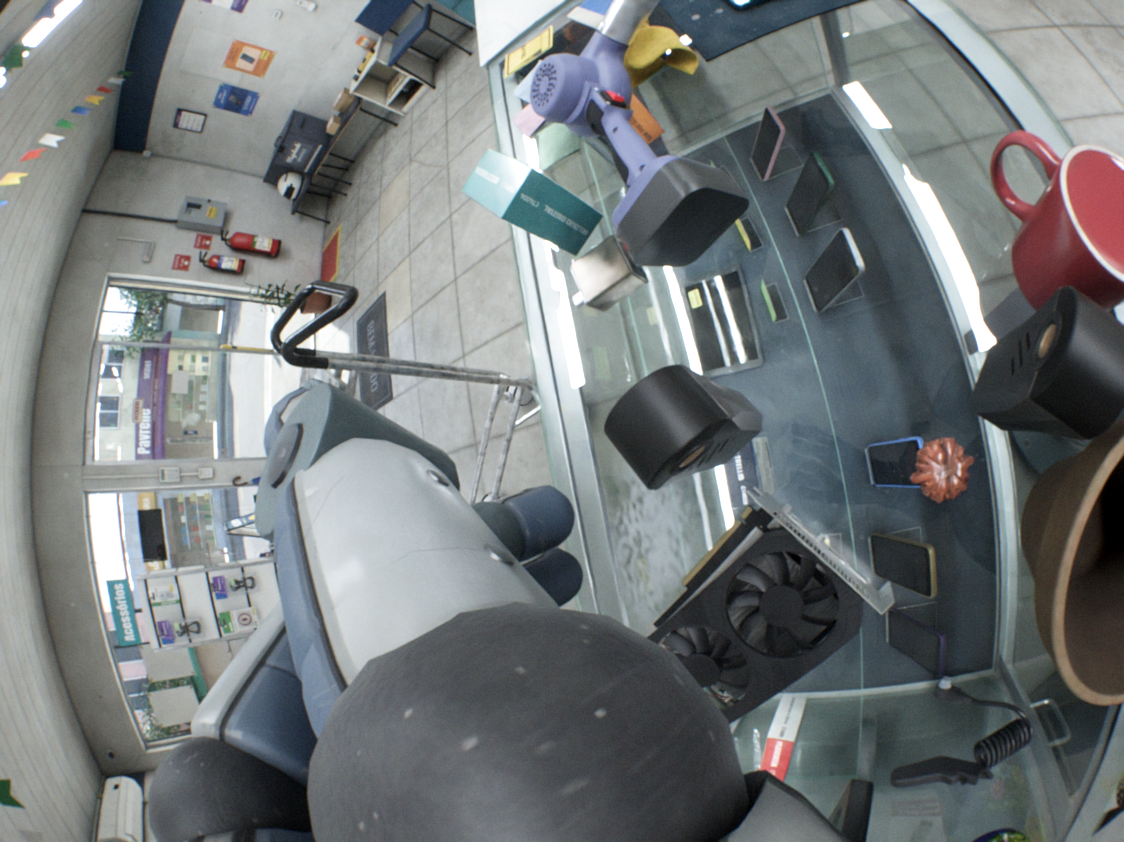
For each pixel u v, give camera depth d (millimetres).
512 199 285
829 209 594
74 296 1441
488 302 1869
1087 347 68
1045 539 102
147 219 1978
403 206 2465
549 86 282
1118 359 58
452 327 2038
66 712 724
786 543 230
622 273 310
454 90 2207
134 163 1751
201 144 2178
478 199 310
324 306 3193
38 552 1017
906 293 527
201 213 2355
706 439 183
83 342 1541
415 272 2296
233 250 2738
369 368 911
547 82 282
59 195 901
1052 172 87
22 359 917
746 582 259
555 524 79
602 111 272
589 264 328
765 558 240
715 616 256
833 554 234
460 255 2018
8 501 733
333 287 785
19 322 811
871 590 214
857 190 557
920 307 514
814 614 235
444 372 1097
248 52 1599
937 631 395
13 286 657
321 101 2443
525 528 74
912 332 526
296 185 2934
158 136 1773
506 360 1789
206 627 909
